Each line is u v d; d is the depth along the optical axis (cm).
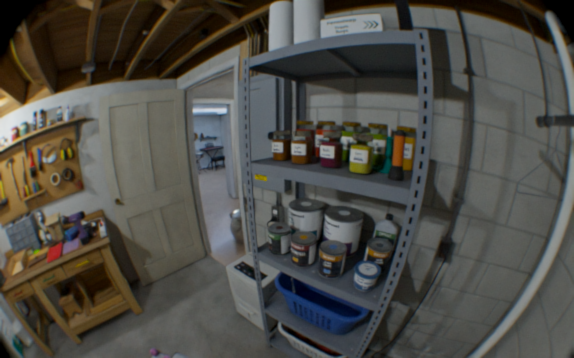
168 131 170.0
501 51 32.1
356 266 71.2
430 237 79.6
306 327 96.2
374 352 116.9
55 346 48.9
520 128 39.7
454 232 71.5
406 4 32.3
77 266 85.0
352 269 81.4
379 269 68.4
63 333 69.9
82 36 45.8
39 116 57.3
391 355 109.5
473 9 29.9
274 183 118.6
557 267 22.3
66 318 75.3
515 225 49.9
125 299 126.4
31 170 63.5
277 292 122.5
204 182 570.6
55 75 56.2
